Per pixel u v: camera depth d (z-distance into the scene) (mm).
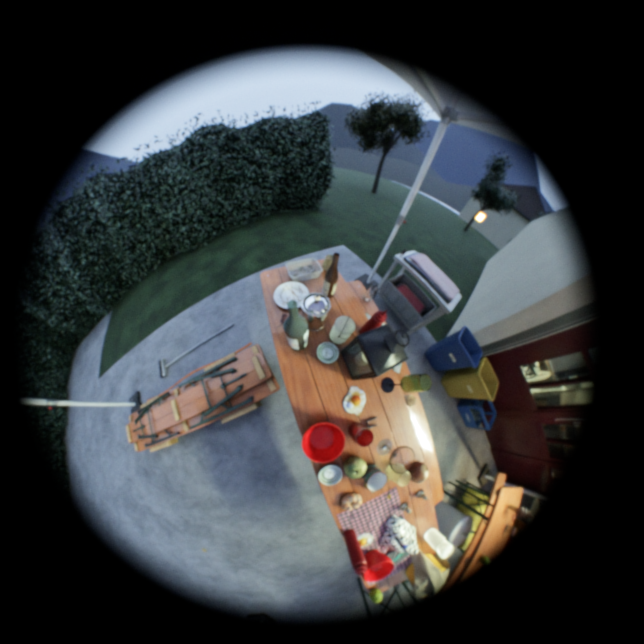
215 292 1677
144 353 1269
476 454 737
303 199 2617
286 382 515
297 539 535
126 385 1047
